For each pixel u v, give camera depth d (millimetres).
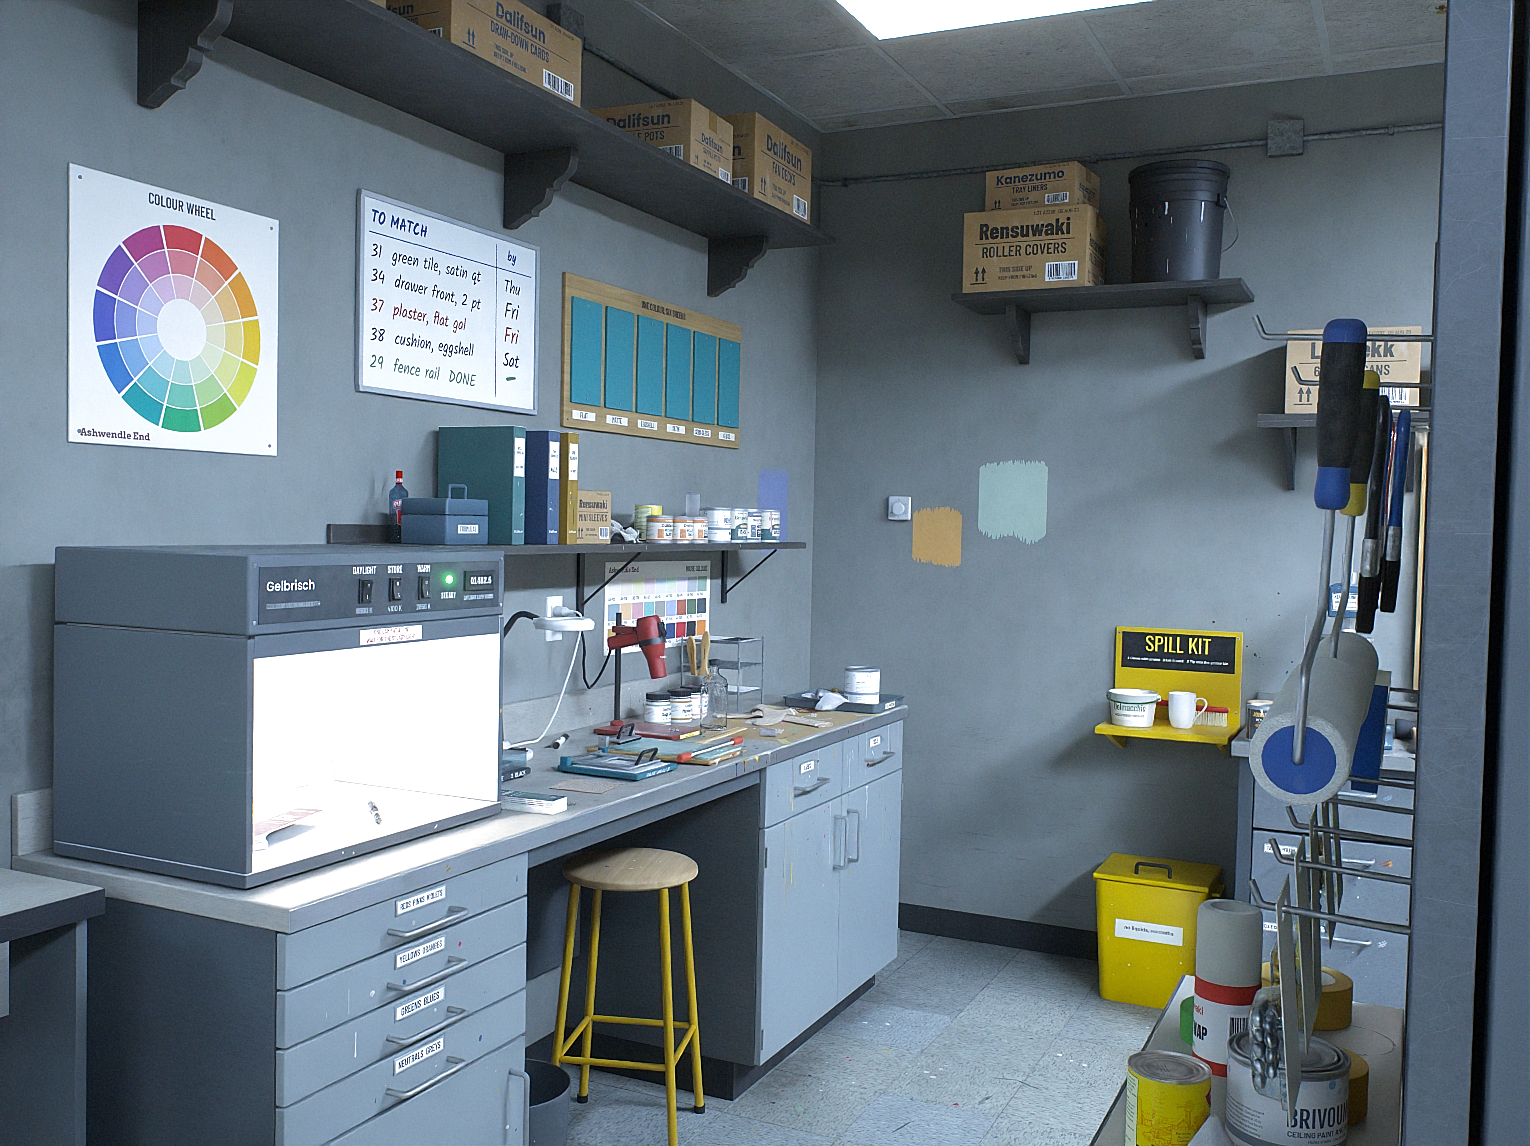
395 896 2143
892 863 4238
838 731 3767
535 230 3434
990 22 3884
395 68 2690
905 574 4907
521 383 3389
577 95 3016
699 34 4032
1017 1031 3973
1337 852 1272
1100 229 4460
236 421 2587
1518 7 798
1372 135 4210
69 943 1960
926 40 4041
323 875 2121
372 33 2497
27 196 2192
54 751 2182
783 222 3995
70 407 2269
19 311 2186
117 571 2109
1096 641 4615
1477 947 848
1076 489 4633
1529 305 647
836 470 5015
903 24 3914
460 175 3162
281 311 2684
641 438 3933
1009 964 4581
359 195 2856
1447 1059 672
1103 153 4568
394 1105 2192
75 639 2154
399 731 2648
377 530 2932
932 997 4244
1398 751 3694
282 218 2678
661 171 3440
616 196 3717
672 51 4015
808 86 4492
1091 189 4440
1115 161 4551
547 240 3482
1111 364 4572
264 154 2631
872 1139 3255
